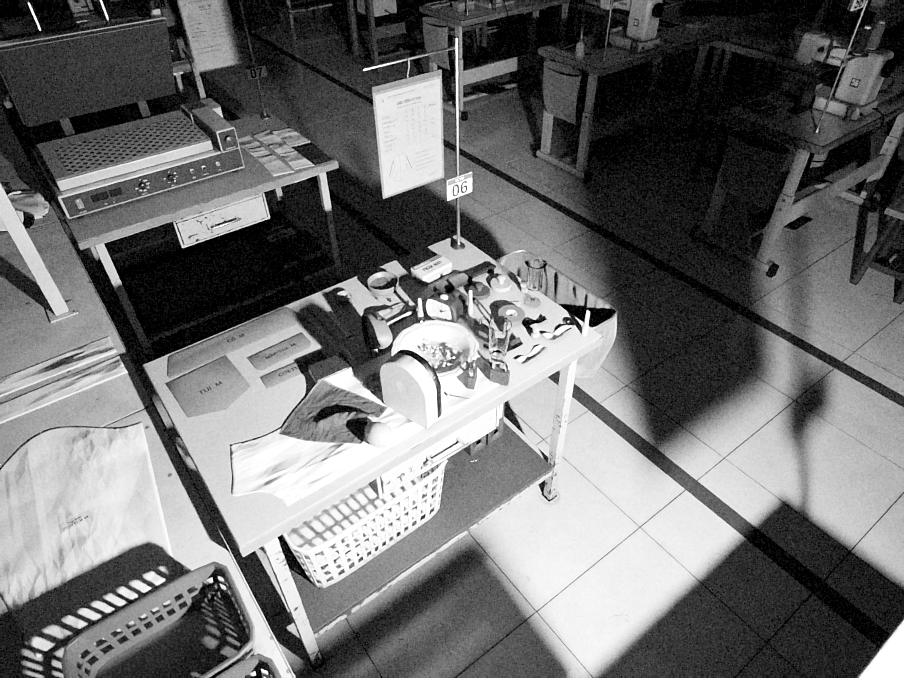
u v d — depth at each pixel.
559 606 1.990
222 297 2.919
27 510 1.416
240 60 2.959
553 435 2.069
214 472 1.431
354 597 1.816
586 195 4.028
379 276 1.986
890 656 1.129
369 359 1.713
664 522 2.215
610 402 2.655
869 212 3.824
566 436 2.517
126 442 1.563
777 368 2.800
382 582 1.850
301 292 3.273
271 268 3.095
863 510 2.242
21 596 1.262
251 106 5.268
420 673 1.843
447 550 2.143
